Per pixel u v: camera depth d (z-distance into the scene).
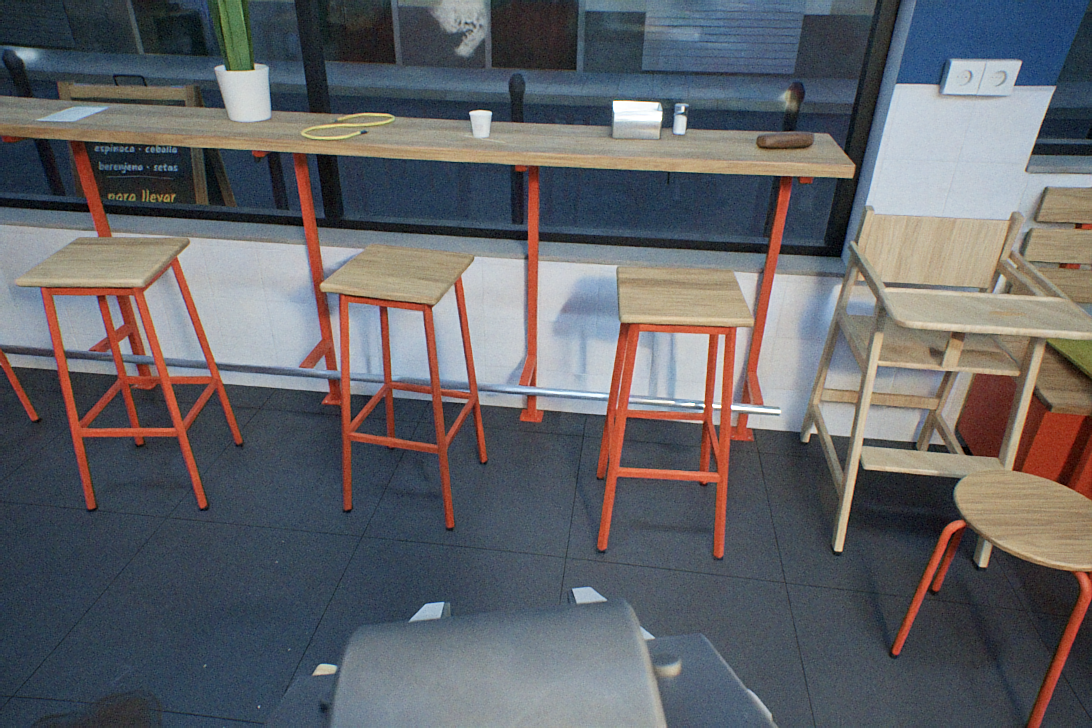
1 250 2.779
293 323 2.765
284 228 2.678
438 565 2.108
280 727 0.124
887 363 2.008
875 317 1.955
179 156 3.288
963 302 1.846
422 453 2.559
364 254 2.120
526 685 0.094
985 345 2.092
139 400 2.832
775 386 2.625
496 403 2.819
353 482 2.421
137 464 2.495
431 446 2.121
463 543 2.184
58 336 2.049
